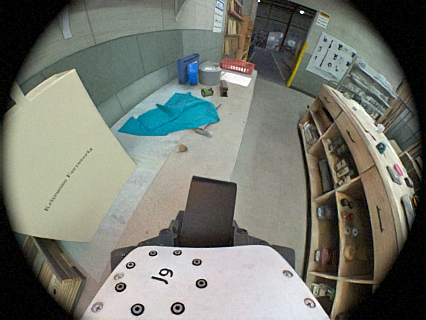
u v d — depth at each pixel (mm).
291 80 3092
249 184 1308
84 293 126
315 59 2276
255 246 68
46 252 118
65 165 139
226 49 1390
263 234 1008
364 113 945
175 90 637
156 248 63
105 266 182
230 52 1594
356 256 463
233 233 103
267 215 1116
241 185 1296
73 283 113
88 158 183
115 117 452
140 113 500
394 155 527
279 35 14440
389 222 272
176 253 59
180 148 398
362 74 1797
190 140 421
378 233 314
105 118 405
